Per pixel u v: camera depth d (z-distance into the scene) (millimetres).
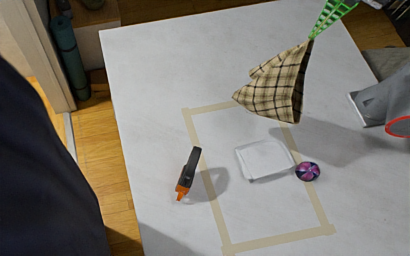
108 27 1527
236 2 2170
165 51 1129
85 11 1494
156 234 883
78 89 1752
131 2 2189
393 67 1624
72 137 1792
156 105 1044
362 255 851
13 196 162
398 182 927
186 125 1013
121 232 1587
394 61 1636
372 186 924
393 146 971
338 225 883
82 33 1528
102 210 1632
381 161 953
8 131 179
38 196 200
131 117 1028
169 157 971
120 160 1737
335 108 1026
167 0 2190
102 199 1654
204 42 1141
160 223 894
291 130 999
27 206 177
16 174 173
